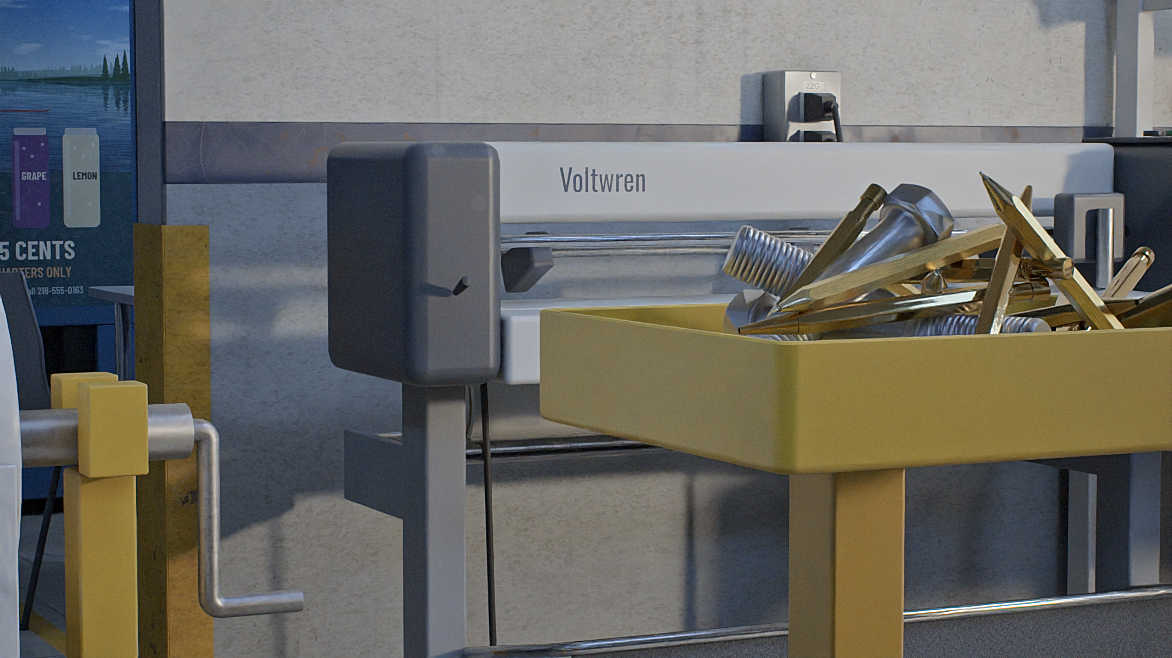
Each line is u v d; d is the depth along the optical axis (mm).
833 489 1110
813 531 1125
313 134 2442
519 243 2228
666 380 991
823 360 916
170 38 2372
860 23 2707
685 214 2324
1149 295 1130
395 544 2509
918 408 936
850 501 1114
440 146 2088
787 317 1008
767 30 2656
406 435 2233
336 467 2476
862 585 1120
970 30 2770
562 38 2552
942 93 2759
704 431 964
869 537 1120
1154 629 2308
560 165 2263
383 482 2328
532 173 2252
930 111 2754
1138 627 2300
